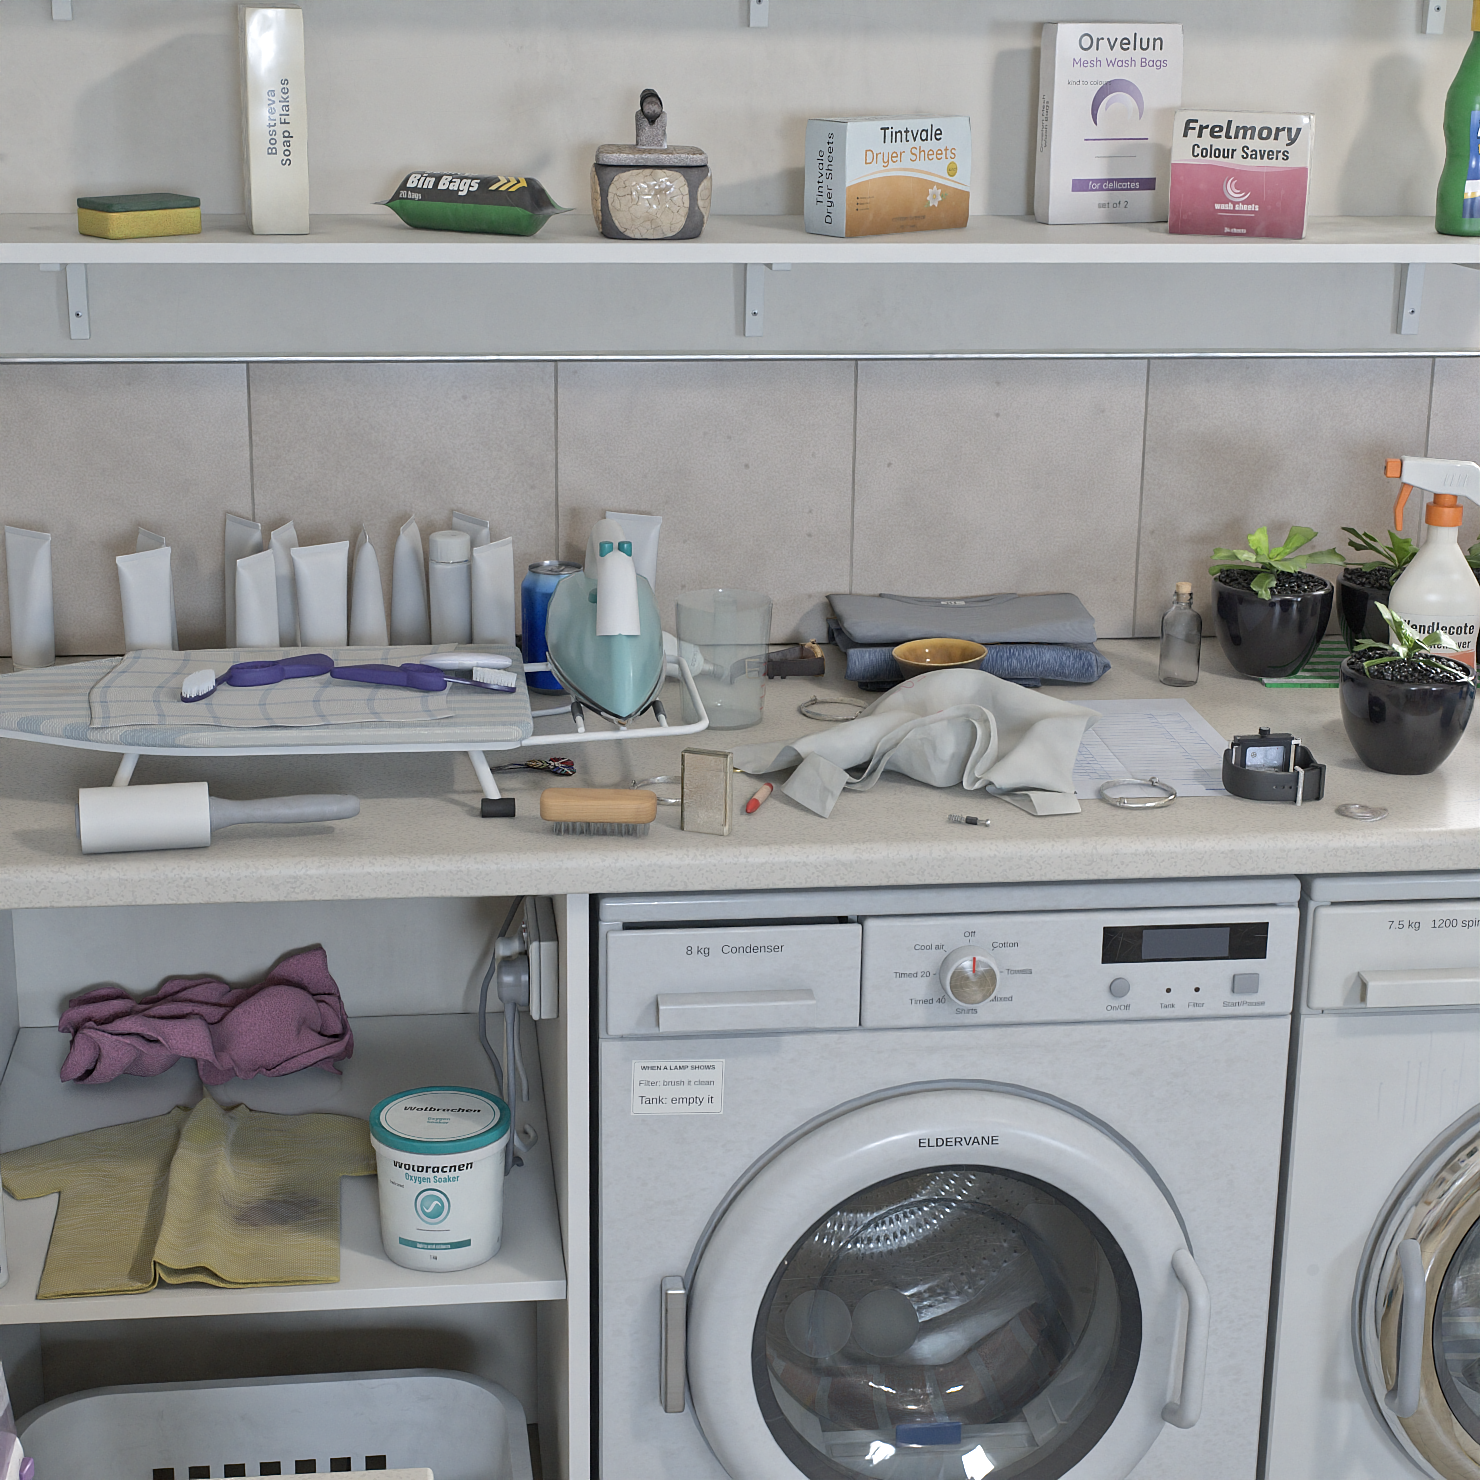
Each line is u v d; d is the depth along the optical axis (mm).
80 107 2598
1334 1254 2414
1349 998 2339
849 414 2762
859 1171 2282
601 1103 2289
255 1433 2649
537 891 2190
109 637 2737
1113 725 2555
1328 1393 2454
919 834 2244
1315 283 2791
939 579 2823
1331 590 2685
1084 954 2298
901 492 2792
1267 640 2672
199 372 2673
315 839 2210
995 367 2766
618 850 2197
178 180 2628
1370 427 2832
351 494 2725
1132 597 2854
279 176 2452
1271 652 2679
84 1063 2684
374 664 2354
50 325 2653
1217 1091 2354
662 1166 2312
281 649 2463
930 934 2276
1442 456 2851
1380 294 2803
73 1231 2401
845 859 2214
